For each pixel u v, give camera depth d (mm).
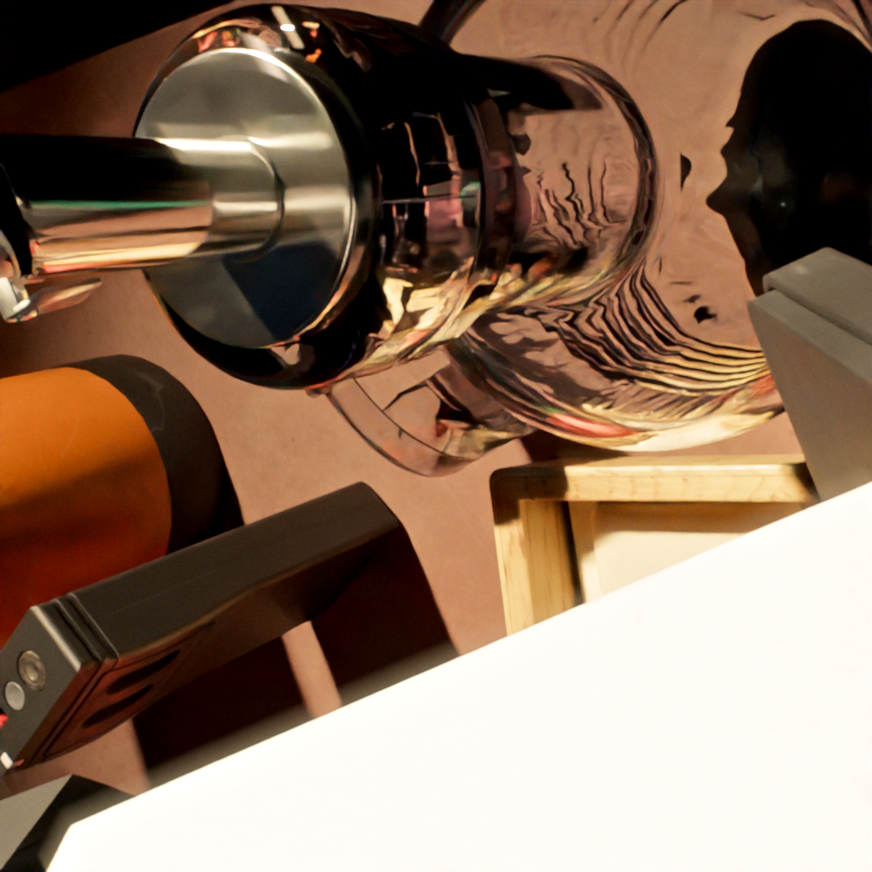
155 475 373
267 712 407
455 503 352
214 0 551
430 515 357
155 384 390
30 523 335
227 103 107
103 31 589
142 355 406
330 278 105
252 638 345
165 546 381
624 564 310
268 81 104
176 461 379
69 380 376
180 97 109
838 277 90
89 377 382
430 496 356
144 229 93
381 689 379
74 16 579
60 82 401
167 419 383
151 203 92
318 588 352
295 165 104
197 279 113
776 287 96
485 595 352
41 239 84
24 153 84
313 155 103
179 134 110
